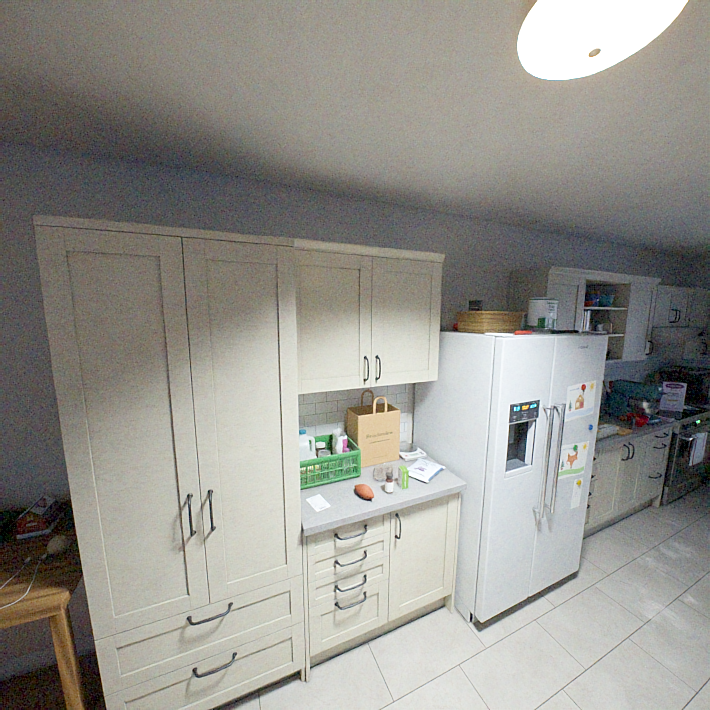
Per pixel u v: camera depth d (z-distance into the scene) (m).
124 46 0.812
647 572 2.161
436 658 1.622
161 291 1.050
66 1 0.685
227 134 1.234
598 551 2.367
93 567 1.065
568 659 1.608
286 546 1.358
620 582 2.082
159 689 1.219
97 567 1.070
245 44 0.813
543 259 2.646
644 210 2.069
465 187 1.745
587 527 2.397
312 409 1.962
